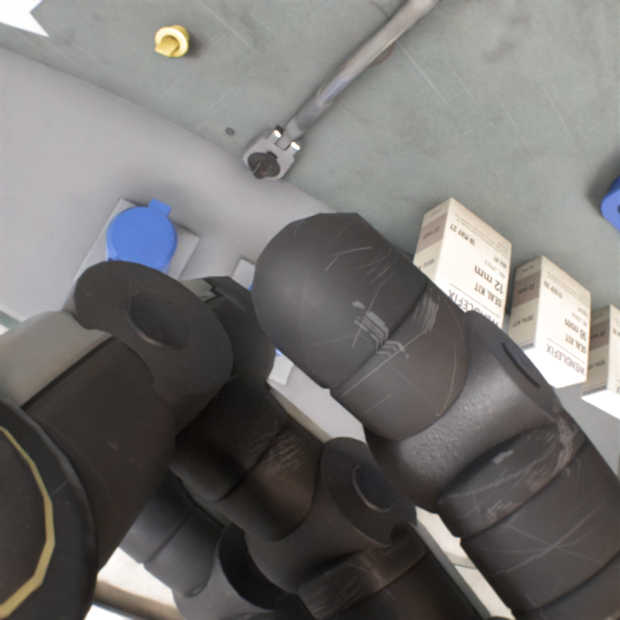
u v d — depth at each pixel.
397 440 0.060
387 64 0.317
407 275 0.057
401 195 0.441
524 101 0.302
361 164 0.422
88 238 0.378
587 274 0.440
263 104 0.390
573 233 0.399
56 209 0.371
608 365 0.434
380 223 0.489
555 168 0.344
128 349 0.055
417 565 0.064
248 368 0.078
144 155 0.420
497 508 0.050
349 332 0.054
